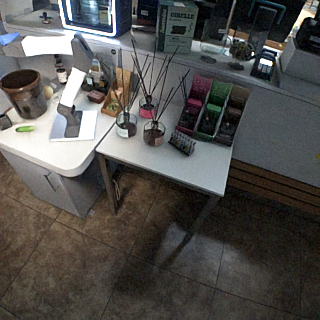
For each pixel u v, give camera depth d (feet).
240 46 3.134
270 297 4.097
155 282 4.166
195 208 5.368
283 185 4.672
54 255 4.291
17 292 3.725
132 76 4.048
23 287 3.802
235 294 4.113
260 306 3.974
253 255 4.684
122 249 4.542
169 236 4.835
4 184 5.244
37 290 3.807
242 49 3.133
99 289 3.972
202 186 2.869
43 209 4.938
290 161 4.147
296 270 4.496
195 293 4.085
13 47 2.179
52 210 4.949
